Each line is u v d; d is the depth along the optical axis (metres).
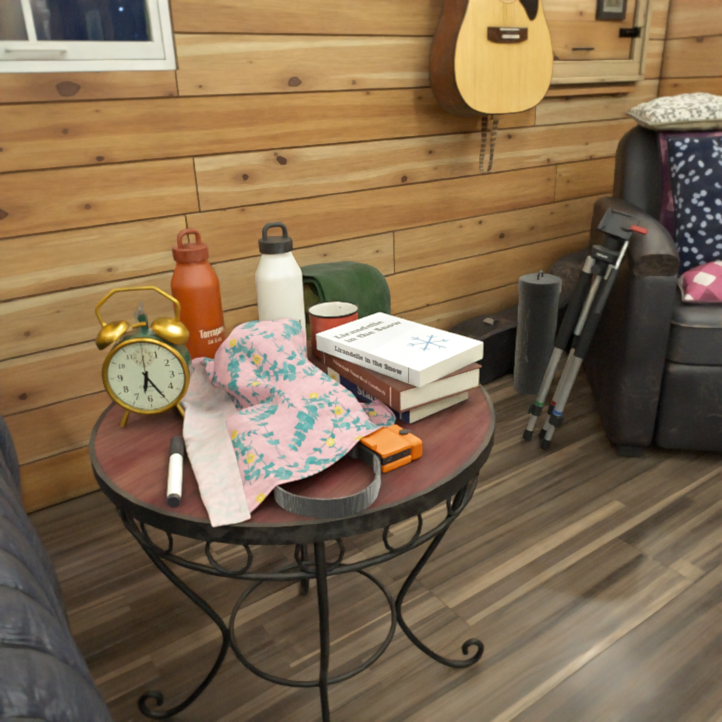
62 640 0.498
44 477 1.682
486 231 2.321
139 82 1.531
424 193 2.109
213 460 0.782
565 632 1.270
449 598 1.364
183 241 1.705
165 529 0.725
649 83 2.588
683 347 1.680
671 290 1.613
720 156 1.757
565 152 2.430
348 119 1.873
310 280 1.696
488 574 1.427
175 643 1.277
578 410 2.118
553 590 1.376
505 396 2.229
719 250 1.766
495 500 1.678
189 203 1.685
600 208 2.093
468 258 2.311
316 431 0.812
